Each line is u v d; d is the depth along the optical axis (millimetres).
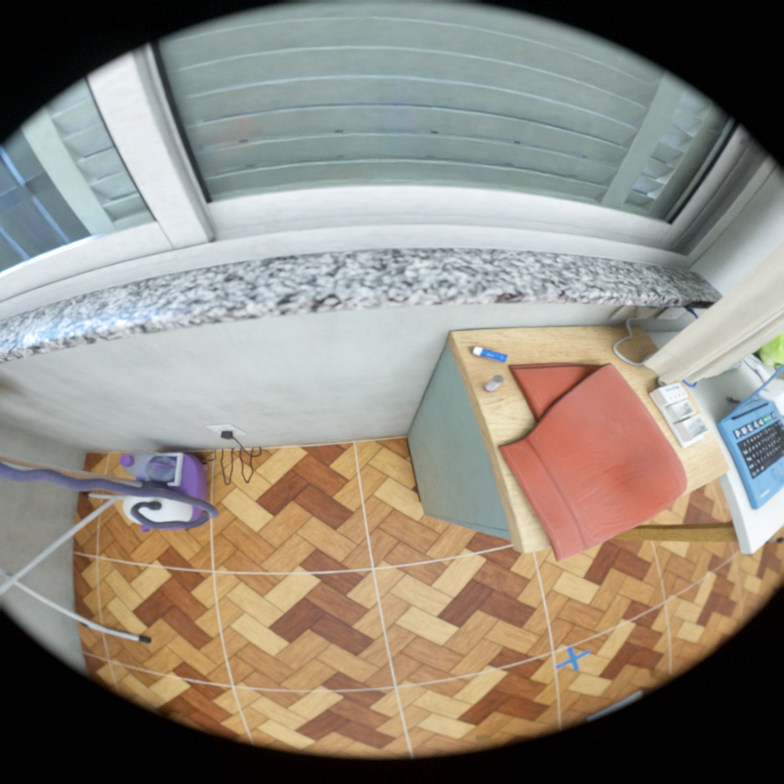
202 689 444
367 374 562
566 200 260
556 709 388
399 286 239
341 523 906
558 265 278
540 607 694
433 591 758
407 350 492
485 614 696
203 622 634
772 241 226
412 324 421
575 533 241
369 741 348
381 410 783
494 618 684
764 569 559
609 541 823
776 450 299
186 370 460
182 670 486
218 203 229
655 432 282
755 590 503
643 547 787
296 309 237
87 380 434
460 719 413
